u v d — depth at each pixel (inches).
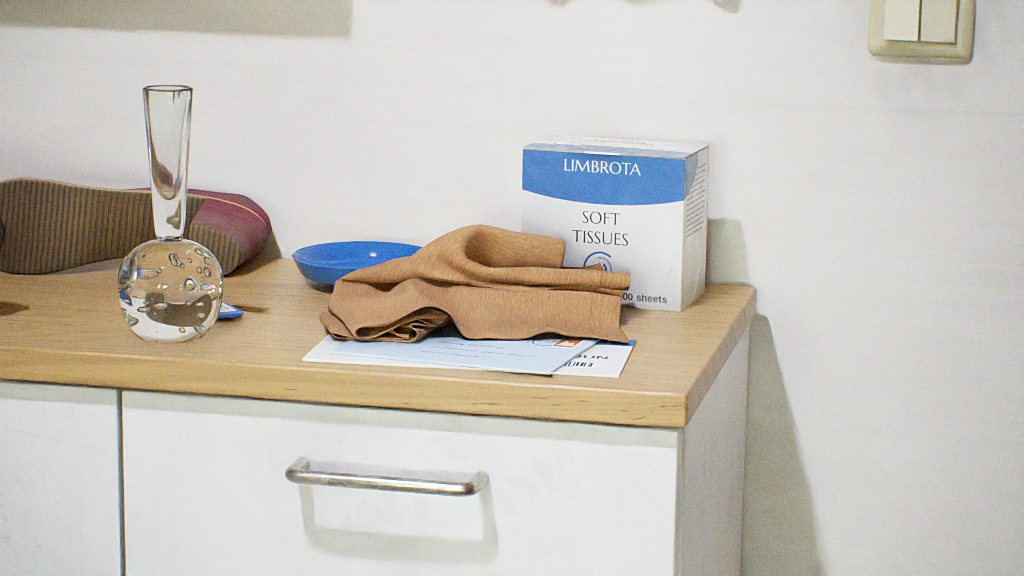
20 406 65.71
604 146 71.73
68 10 79.09
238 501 64.78
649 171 70.25
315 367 63.11
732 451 72.68
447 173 77.24
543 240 69.63
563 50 75.59
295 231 78.80
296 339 66.31
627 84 75.34
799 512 76.81
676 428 61.83
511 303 68.08
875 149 73.98
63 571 66.41
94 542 66.01
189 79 78.60
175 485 65.11
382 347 64.74
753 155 74.88
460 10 76.09
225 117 78.58
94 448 65.45
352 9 76.88
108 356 64.31
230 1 77.76
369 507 63.95
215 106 78.58
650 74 75.11
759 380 76.25
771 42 74.06
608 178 70.70
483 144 76.78
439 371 62.82
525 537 63.12
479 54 76.23
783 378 76.06
